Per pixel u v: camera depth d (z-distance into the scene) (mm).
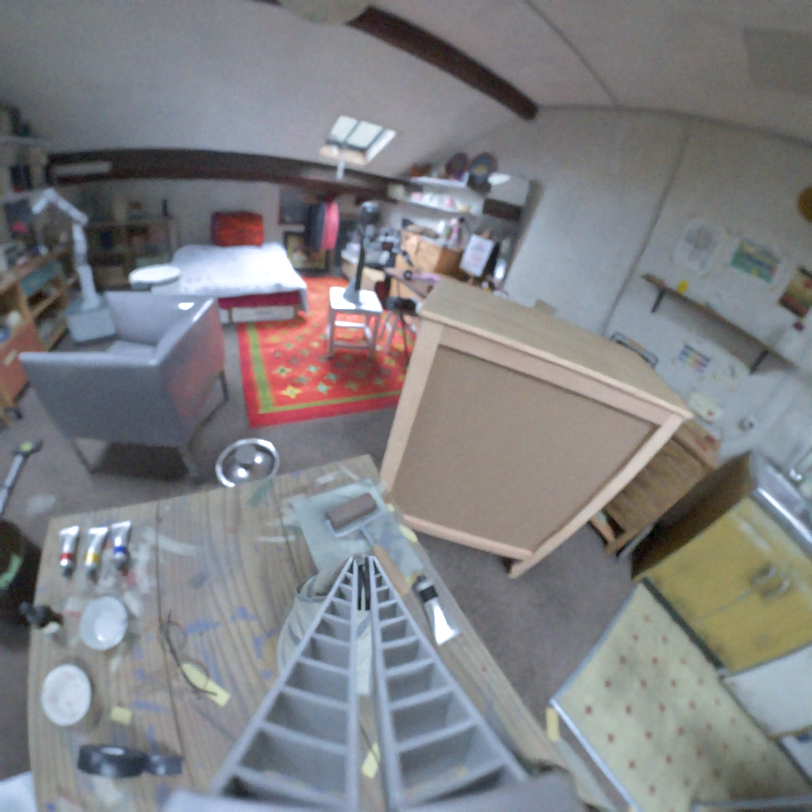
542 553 1054
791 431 870
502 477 895
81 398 774
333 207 3407
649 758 512
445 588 483
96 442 1150
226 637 324
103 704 174
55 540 306
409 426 844
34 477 843
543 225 2068
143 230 2743
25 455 874
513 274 2420
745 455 1093
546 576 1240
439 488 992
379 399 2111
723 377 1188
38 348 1300
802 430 819
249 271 2657
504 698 330
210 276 2273
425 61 1351
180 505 470
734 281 1060
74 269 1830
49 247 1428
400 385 2319
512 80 1509
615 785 453
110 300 1111
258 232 3309
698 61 584
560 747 605
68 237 1935
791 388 869
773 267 866
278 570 439
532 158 1988
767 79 418
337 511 519
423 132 2347
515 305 917
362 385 2200
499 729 288
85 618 239
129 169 1869
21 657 347
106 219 2376
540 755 252
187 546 415
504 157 2213
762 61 366
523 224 2225
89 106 1066
